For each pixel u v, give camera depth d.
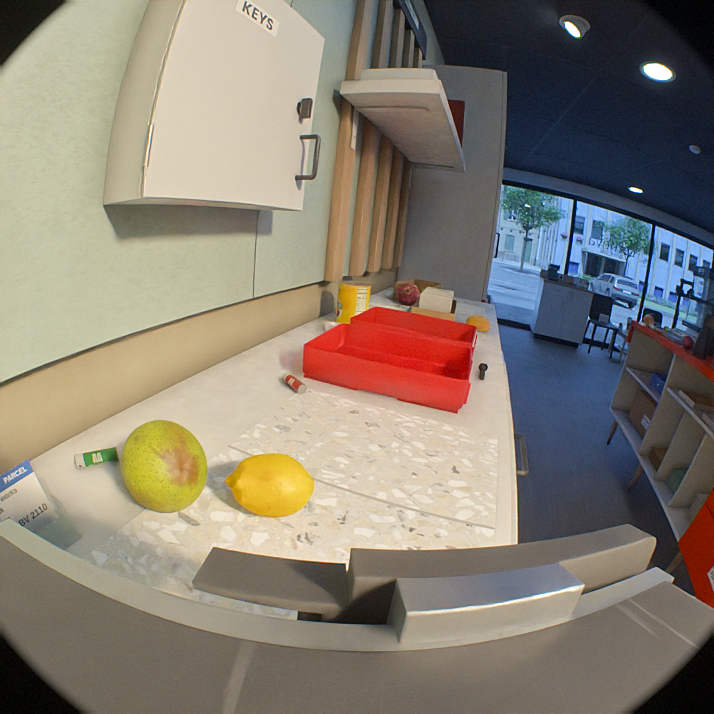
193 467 0.236
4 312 0.193
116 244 0.306
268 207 0.449
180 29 0.195
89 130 0.221
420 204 1.468
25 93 0.132
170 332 0.444
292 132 0.430
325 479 0.321
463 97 1.241
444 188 1.410
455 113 1.076
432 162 1.208
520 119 2.559
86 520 0.206
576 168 3.520
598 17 0.760
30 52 0.109
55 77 0.152
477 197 1.372
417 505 0.296
